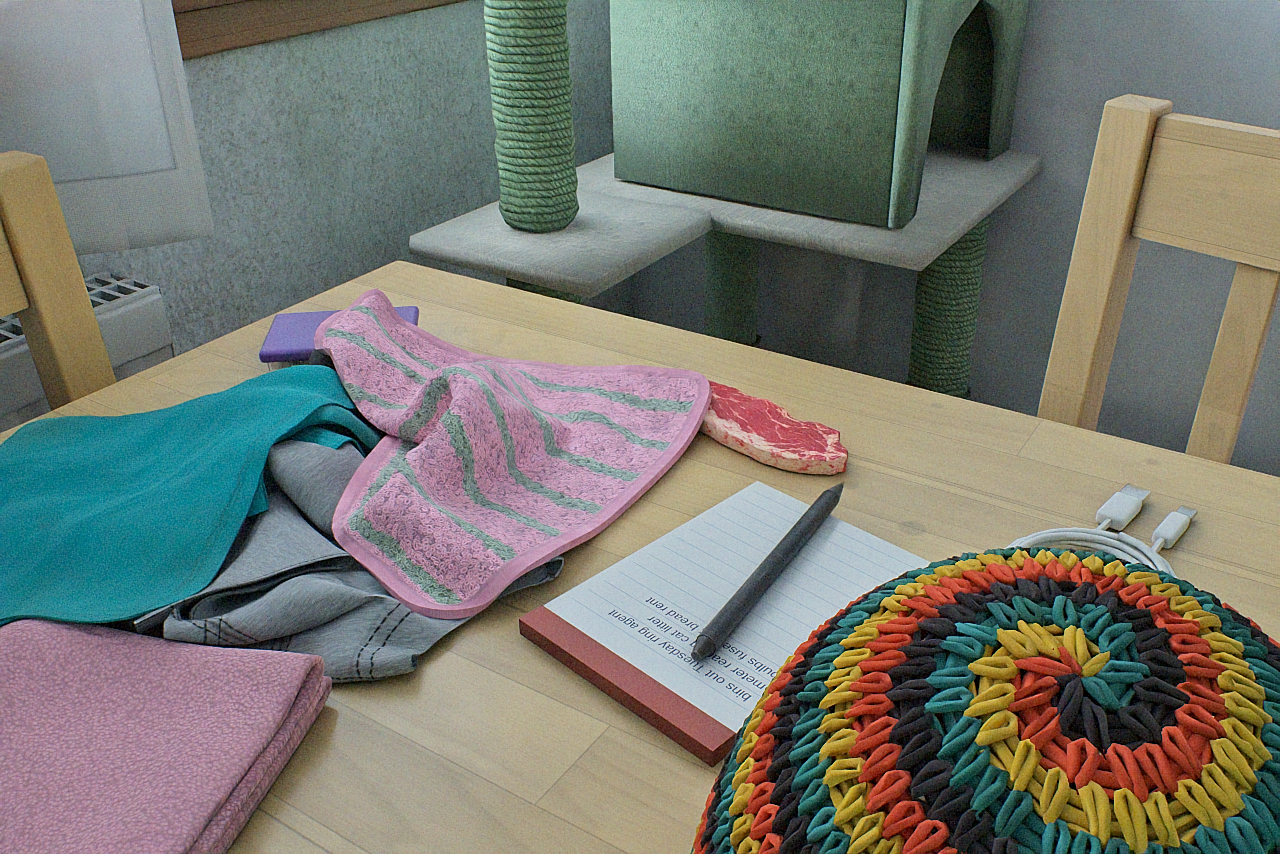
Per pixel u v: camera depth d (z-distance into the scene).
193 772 0.374
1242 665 0.264
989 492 0.551
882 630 0.294
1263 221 0.706
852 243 0.967
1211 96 1.093
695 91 1.030
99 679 0.421
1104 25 1.120
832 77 0.953
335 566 0.485
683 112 1.046
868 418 0.620
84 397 0.658
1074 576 0.290
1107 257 0.777
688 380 0.622
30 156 0.676
